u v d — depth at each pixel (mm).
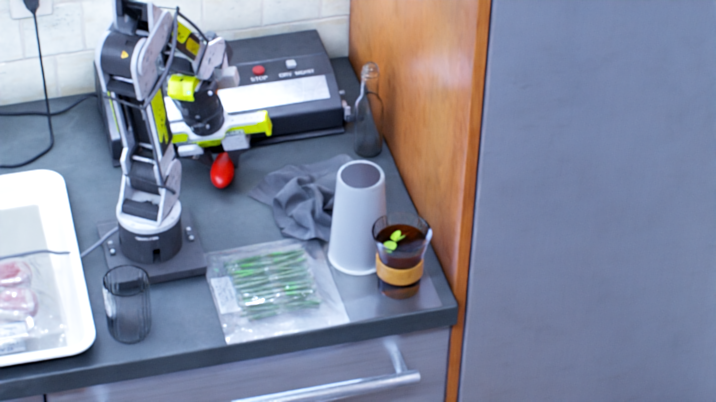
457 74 2455
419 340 2684
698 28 2440
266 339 2562
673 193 2631
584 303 2731
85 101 2973
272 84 2895
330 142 2906
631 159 2564
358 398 2730
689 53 2465
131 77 2397
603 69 2442
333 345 2606
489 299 2668
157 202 2640
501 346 2742
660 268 2727
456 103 2481
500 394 2813
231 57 2747
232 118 2755
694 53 2467
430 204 2702
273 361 2630
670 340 2842
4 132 2904
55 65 2939
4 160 2849
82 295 2575
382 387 2637
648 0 2385
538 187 2550
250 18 2986
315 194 2744
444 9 2468
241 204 2783
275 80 2900
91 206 2769
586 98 2467
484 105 2429
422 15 2585
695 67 2485
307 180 2792
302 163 2863
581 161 2540
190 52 2557
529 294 2685
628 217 2638
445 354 2720
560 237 2626
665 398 2932
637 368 2863
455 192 2555
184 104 2685
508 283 2658
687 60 2472
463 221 2552
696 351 2877
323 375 2677
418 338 2681
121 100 2442
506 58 2384
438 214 2665
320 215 2731
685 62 2474
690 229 2690
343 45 3073
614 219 2632
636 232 2662
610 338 2799
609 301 2743
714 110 2547
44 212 2750
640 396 2911
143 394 2602
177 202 2649
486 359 2751
